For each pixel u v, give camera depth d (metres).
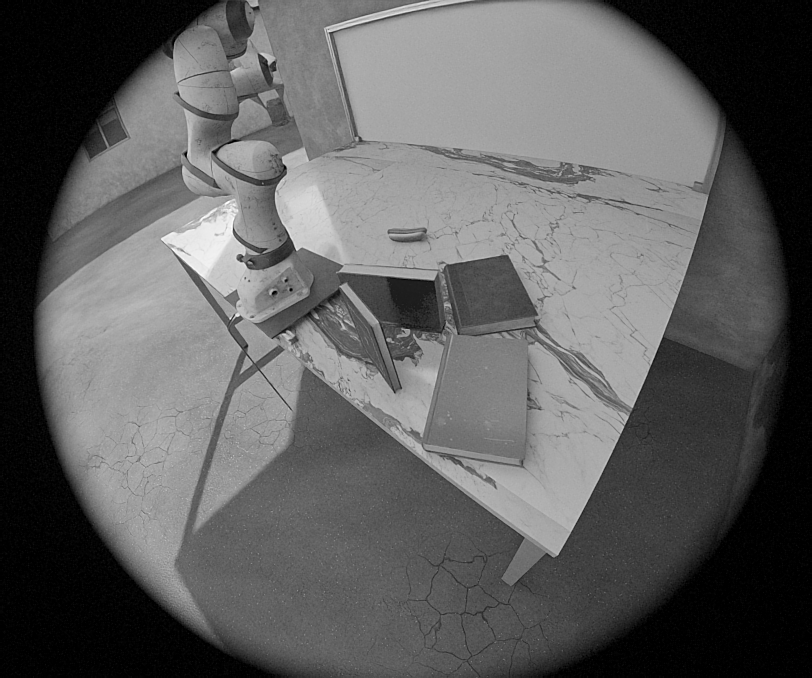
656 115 0.973
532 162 1.342
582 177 1.179
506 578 0.906
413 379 0.653
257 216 0.716
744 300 1.180
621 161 1.151
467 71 1.314
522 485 0.482
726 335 1.321
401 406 0.614
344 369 0.701
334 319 0.822
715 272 1.211
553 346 0.656
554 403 0.568
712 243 1.157
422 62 1.414
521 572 0.696
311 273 0.934
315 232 1.183
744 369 1.337
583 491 0.459
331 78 1.886
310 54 1.854
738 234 1.064
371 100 1.756
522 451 0.483
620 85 0.989
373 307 0.740
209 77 0.543
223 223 1.418
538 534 0.430
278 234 0.780
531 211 1.048
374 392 0.646
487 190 1.206
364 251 1.032
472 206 1.133
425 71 1.436
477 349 0.635
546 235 0.938
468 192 1.218
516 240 0.942
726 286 1.208
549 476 0.484
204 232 1.388
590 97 1.080
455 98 1.435
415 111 1.622
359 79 1.709
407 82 1.537
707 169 0.941
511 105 1.294
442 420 0.541
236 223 0.728
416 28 1.316
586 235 0.909
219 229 1.377
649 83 0.921
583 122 1.154
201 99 0.556
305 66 1.946
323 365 0.718
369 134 1.938
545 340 0.670
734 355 1.341
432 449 0.536
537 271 0.829
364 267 0.702
